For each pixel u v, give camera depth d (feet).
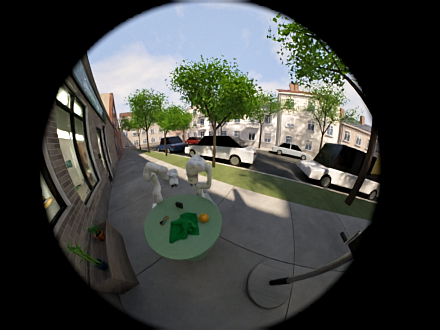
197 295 0.886
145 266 1.427
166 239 1.207
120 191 5.506
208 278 1.468
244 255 2.198
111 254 0.817
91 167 3.036
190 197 2.537
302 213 3.285
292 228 2.689
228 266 1.865
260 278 1.131
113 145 12.340
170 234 1.302
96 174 3.420
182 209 2.049
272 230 2.997
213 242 1.243
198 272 1.666
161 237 1.224
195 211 2.012
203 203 2.302
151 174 2.094
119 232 2.286
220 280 1.388
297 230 2.460
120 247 1.467
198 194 2.827
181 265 1.849
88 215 1.203
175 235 1.300
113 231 1.715
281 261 1.501
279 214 3.816
